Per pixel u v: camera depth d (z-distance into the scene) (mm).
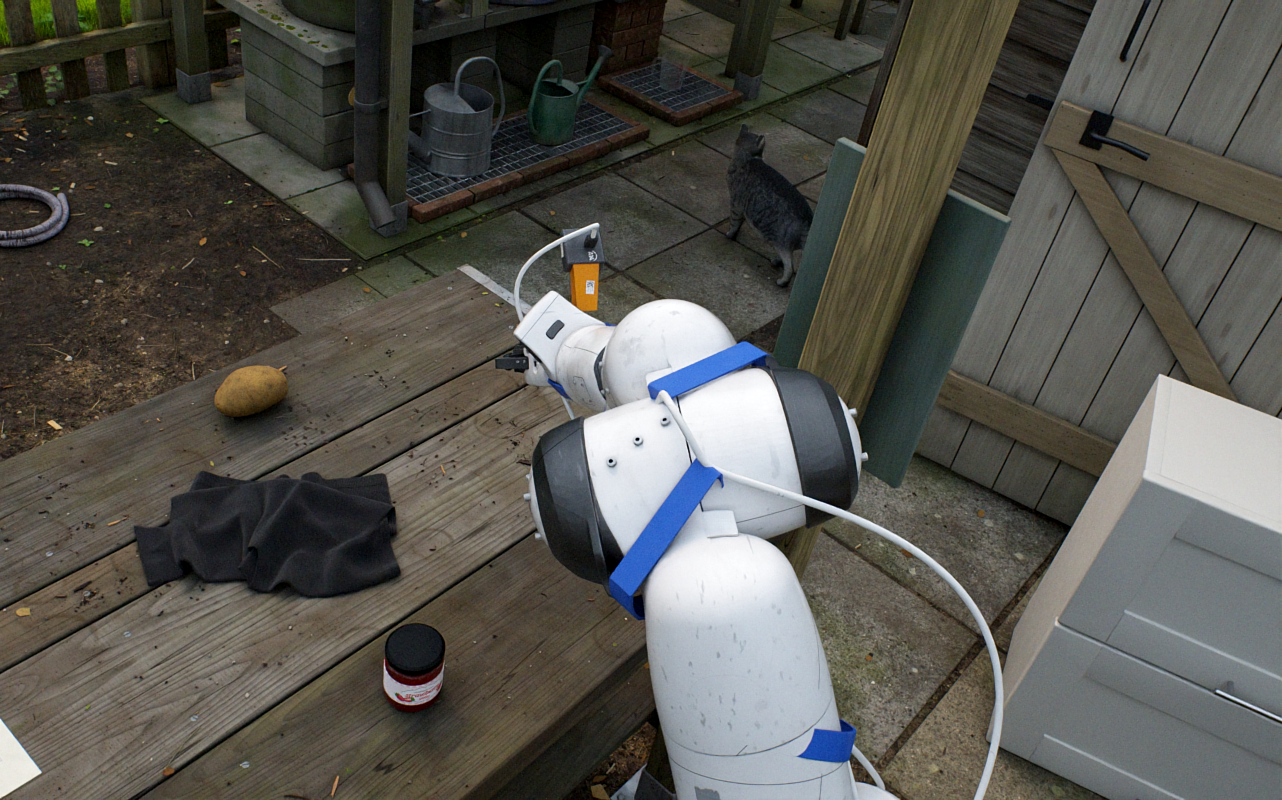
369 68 3077
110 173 3504
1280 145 2225
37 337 2843
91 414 2657
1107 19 2280
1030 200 2535
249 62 3747
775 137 4508
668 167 4149
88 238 3214
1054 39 2555
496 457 1596
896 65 1315
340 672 1273
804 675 650
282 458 1526
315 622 1322
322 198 3579
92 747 1154
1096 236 2496
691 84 4679
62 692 1198
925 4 1264
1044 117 2645
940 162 1352
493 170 3827
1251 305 2395
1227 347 2461
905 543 703
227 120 3882
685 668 642
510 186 3801
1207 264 2402
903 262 1437
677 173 4122
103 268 3114
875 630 2518
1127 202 2427
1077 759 2238
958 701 2396
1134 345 2567
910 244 1422
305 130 3685
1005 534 2843
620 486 689
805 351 1572
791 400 699
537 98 3939
